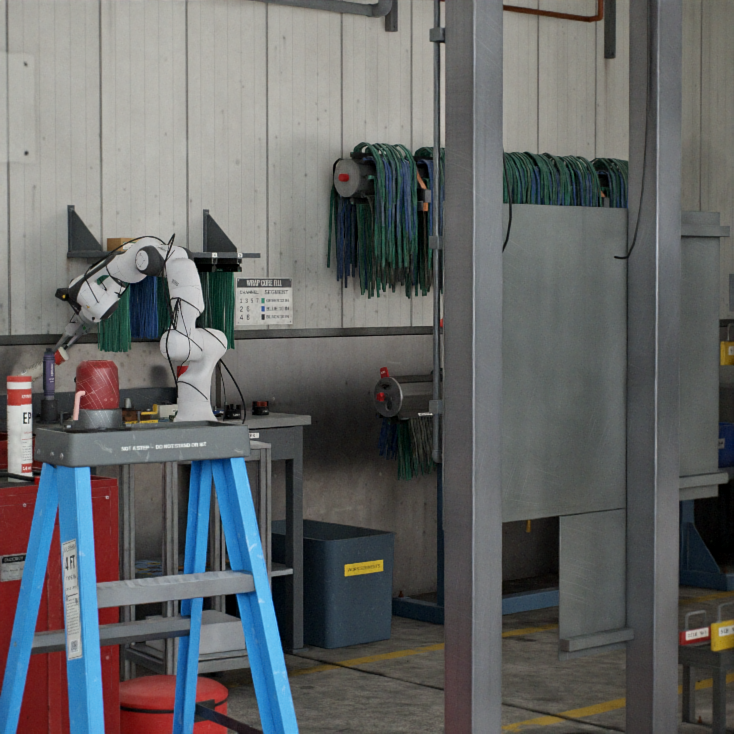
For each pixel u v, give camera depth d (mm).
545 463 4763
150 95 7309
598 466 4901
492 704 4515
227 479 3402
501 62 4463
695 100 9573
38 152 6978
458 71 4441
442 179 7899
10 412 4125
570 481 4829
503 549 8729
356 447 8092
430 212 7863
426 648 7138
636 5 4901
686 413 5140
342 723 5923
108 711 4117
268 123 7708
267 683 3353
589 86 9026
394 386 7377
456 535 4494
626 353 4962
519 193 8198
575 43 8949
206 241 7502
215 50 7513
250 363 7685
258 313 7699
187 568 3531
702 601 8187
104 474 7222
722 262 9767
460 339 4463
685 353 5128
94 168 7146
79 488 3164
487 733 4506
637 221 4853
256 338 7706
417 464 7530
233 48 7574
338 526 7562
